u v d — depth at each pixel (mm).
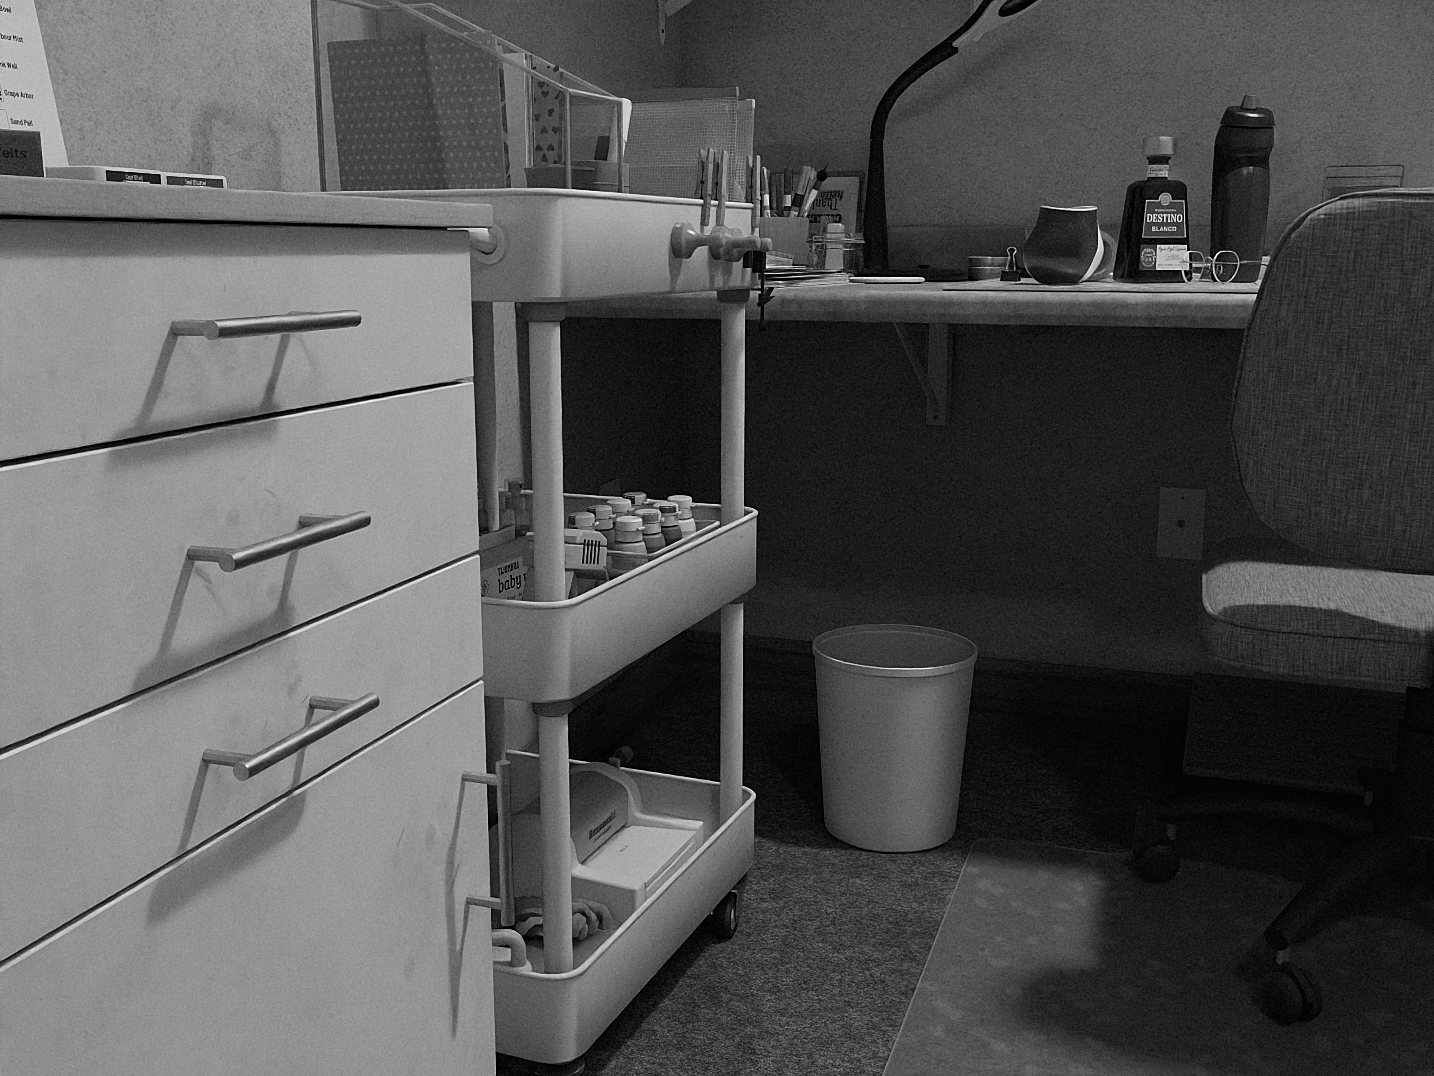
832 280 1955
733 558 1478
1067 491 2292
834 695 1819
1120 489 2264
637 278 1214
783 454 2438
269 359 777
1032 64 2188
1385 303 1266
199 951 753
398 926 949
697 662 2552
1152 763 2153
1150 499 2252
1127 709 2314
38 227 617
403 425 914
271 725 800
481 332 1605
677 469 2478
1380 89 2040
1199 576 1699
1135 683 2303
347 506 859
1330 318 1294
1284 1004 1411
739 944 1593
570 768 1713
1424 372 1267
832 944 1593
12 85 1015
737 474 1518
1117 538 2280
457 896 1026
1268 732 2052
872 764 1805
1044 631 2347
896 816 1817
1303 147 2086
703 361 2454
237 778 727
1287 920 1428
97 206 633
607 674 1219
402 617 928
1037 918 1655
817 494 2432
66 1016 664
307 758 836
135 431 682
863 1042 1397
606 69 2078
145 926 712
